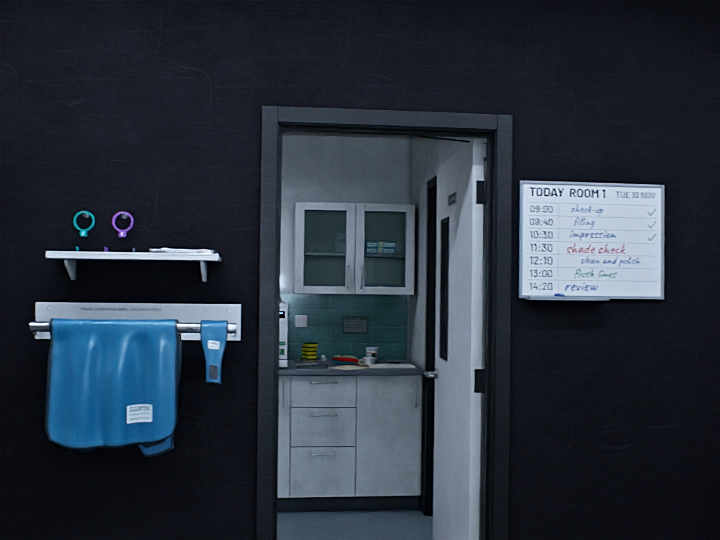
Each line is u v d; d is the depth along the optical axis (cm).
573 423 298.9
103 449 279.6
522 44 299.0
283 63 288.9
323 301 545.3
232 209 286.0
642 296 301.4
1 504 275.3
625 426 301.1
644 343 302.5
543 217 298.0
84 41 281.1
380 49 292.9
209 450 283.7
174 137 284.1
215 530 283.4
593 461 299.5
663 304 303.6
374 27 292.8
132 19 283.1
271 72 288.3
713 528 304.6
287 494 482.0
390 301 550.5
